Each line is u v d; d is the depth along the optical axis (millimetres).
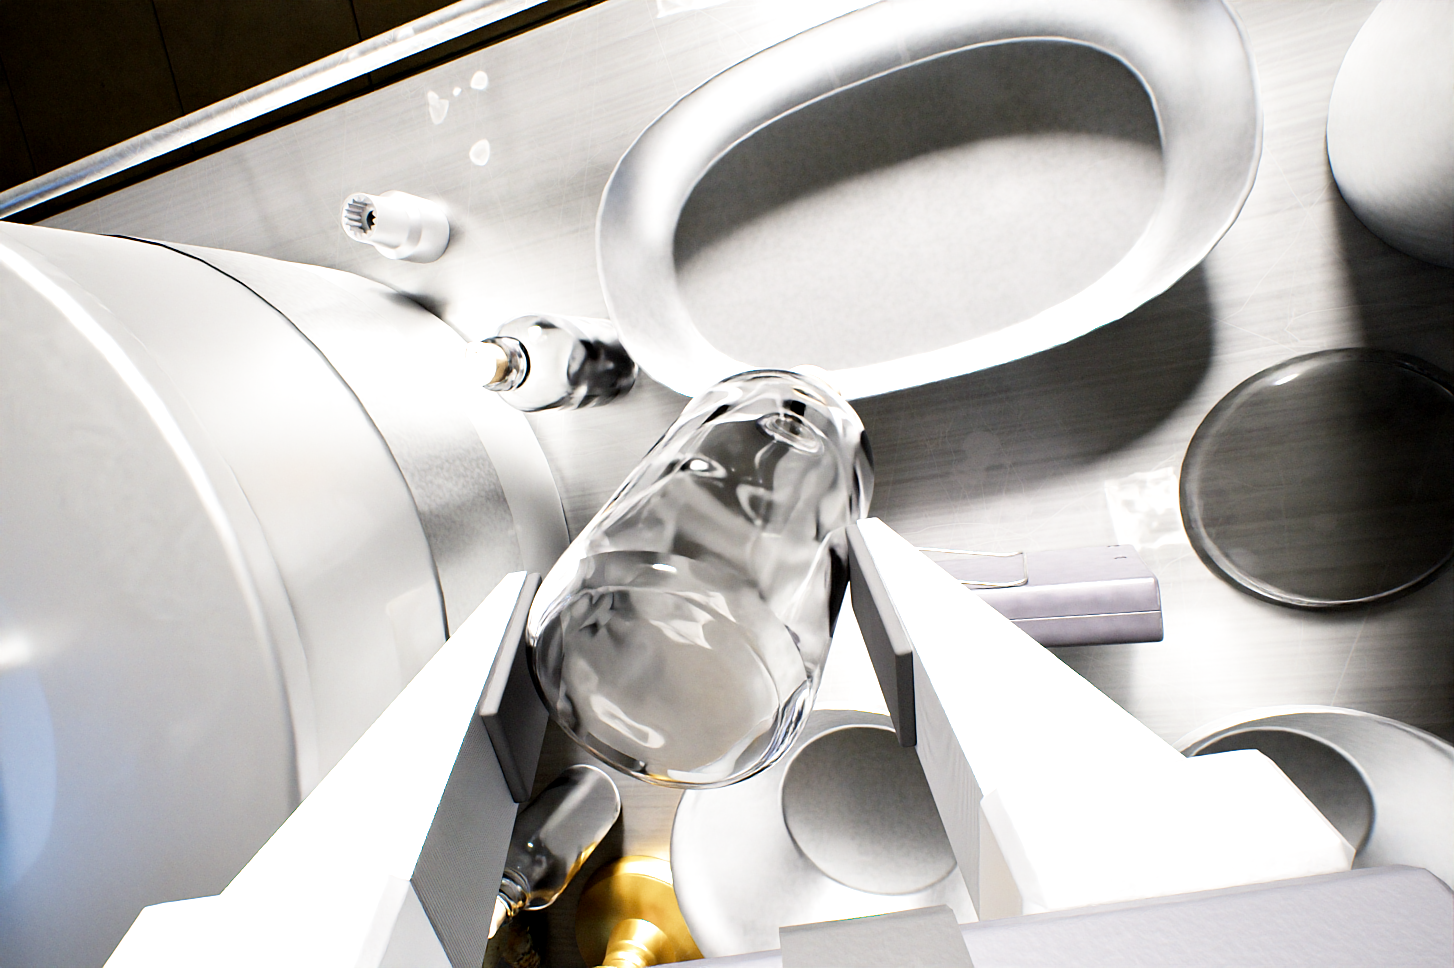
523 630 106
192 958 61
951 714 77
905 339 321
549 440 382
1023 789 64
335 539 249
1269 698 311
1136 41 270
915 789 359
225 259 307
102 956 260
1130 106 282
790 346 336
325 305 314
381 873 67
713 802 351
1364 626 296
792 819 381
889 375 308
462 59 357
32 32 1524
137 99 1483
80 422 217
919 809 361
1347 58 259
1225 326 290
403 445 291
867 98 307
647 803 408
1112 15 267
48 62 1527
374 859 71
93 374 214
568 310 366
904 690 92
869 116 308
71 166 373
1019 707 76
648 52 331
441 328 371
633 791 409
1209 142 261
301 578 234
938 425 327
